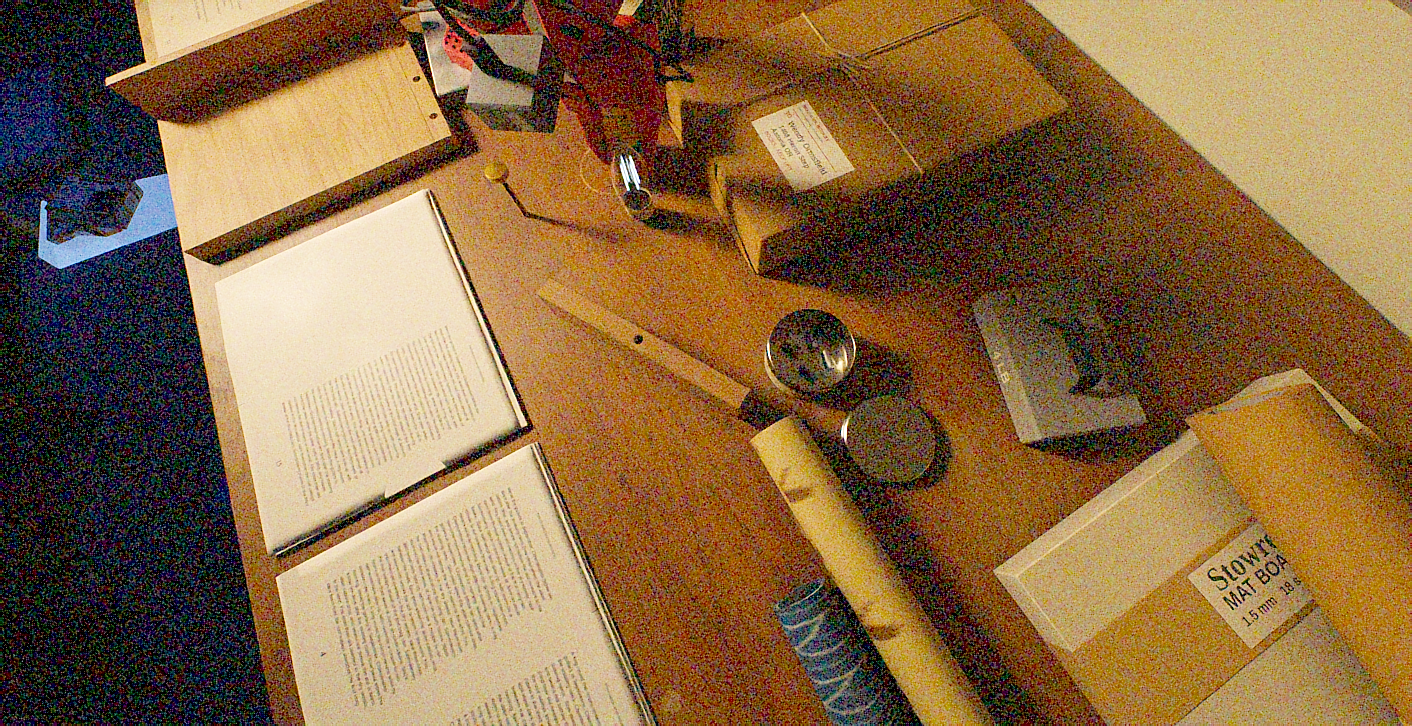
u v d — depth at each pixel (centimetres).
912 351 37.2
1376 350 35.6
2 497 115.0
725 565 33.0
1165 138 42.4
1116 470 33.7
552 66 24.1
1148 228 39.7
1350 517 24.8
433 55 47.8
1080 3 45.9
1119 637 28.1
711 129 38.2
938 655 27.3
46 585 120.3
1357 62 32.9
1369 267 37.1
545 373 38.1
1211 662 27.5
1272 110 37.8
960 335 37.5
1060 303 35.4
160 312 144.2
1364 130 34.1
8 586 110.0
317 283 41.3
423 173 45.1
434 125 44.8
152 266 149.6
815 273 39.8
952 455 34.6
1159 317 37.2
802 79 39.4
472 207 43.6
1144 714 26.9
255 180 43.7
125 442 131.4
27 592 119.9
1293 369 35.4
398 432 36.7
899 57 39.6
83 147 164.0
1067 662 29.3
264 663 32.4
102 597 118.7
